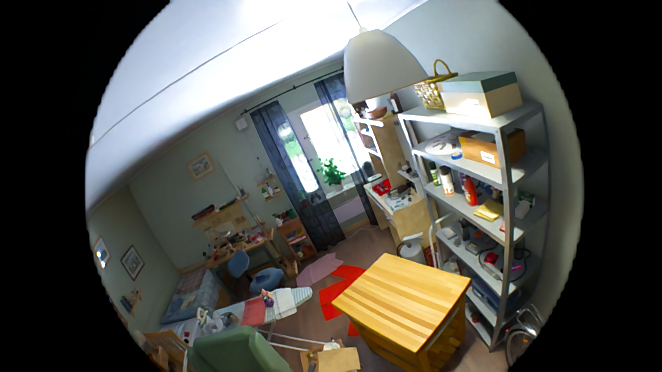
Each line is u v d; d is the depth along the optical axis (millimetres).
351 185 3784
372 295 1528
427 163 2454
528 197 998
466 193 1291
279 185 3704
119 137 1006
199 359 1343
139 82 635
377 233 3743
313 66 3018
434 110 1290
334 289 3001
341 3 957
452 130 1616
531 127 906
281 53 1582
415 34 1478
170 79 872
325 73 3332
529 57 649
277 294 1921
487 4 654
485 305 1431
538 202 994
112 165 1398
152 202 3374
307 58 2242
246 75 1754
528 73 732
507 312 1243
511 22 585
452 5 930
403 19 1482
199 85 1286
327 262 3588
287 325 2695
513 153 893
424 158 2472
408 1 1158
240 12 642
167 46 551
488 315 1342
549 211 929
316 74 3315
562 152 713
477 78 831
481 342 1499
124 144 1230
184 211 3536
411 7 1270
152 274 3005
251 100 3265
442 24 1141
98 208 2104
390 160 2860
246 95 2839
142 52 440
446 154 1295
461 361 1441
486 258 1389
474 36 959
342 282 3066
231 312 1873
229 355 1404
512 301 1208
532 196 984
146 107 972
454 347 1618
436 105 1253
